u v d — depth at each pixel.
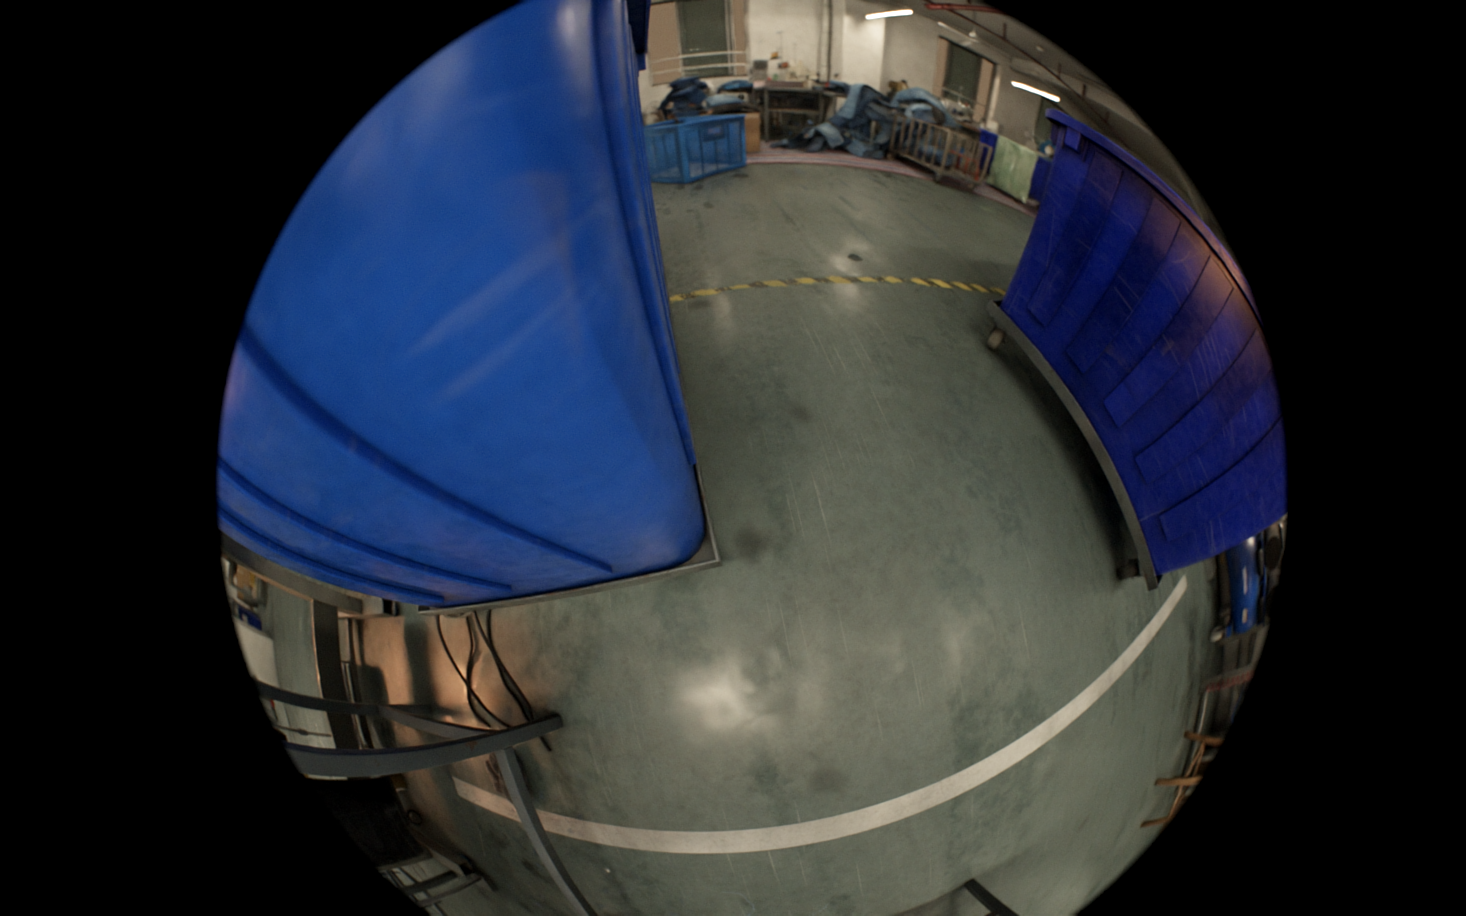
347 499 0.078
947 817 0.346
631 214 0.132
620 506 0.212
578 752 0.433
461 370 0.075
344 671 0.301
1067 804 0.263
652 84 2.256
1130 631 0.433
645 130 1.140
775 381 0.742
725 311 0.854
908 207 1.299
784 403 0.717
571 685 0.489
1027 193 1.715
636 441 0.177
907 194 1.427
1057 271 0.417
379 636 0.474
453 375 0.074
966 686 0.467
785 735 0.458
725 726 0.467
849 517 0.610
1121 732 0.306
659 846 0.352
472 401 0.087
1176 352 0.197
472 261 0.052
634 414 0.165
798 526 0.606
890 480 0.638
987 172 2.022
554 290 0.081
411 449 0.090
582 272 0.088
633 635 0.532
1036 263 0.467
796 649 0.519
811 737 0.454
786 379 0.744
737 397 0.726
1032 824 0.272
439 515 0.127
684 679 0.501
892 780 0.405
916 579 0.557
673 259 1.000
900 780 0.403
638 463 0.192
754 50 1.809
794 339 0.799
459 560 0.217
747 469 0.655
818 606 0.548
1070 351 0.490
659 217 1.204
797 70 1.675
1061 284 0.426
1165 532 0.313
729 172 1.540
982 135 1.642
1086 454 0.655
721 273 0.942
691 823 0.381
